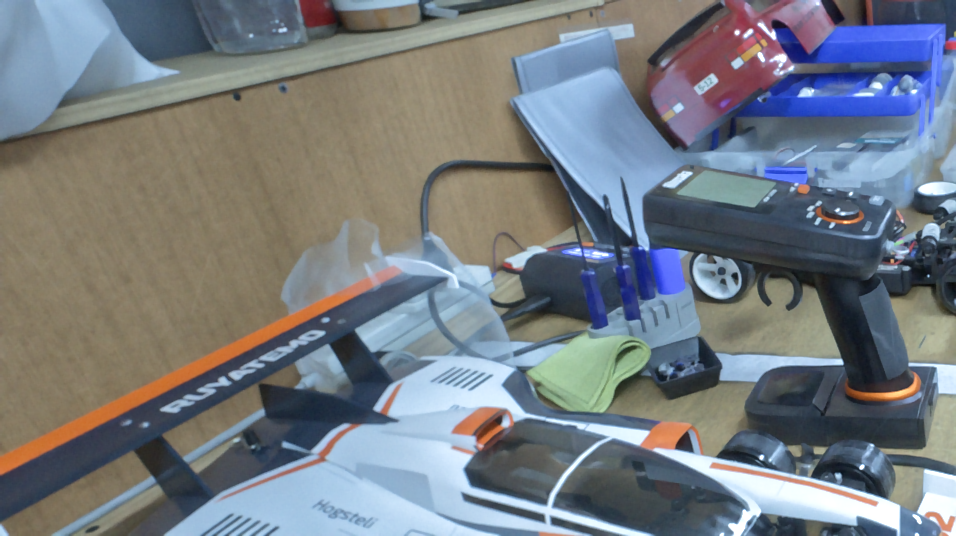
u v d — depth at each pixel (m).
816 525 0.551
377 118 0.751
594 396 0.681
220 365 0.517
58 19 0.524
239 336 0.643
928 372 0.664
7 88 0.477
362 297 0.602
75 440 0.449
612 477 0.463
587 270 0.706
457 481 0.461
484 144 0.877
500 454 0.471
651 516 0.449
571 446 0.481
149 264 0.581
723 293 0.866
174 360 0.599
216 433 0.629
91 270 0.549
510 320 0.858
